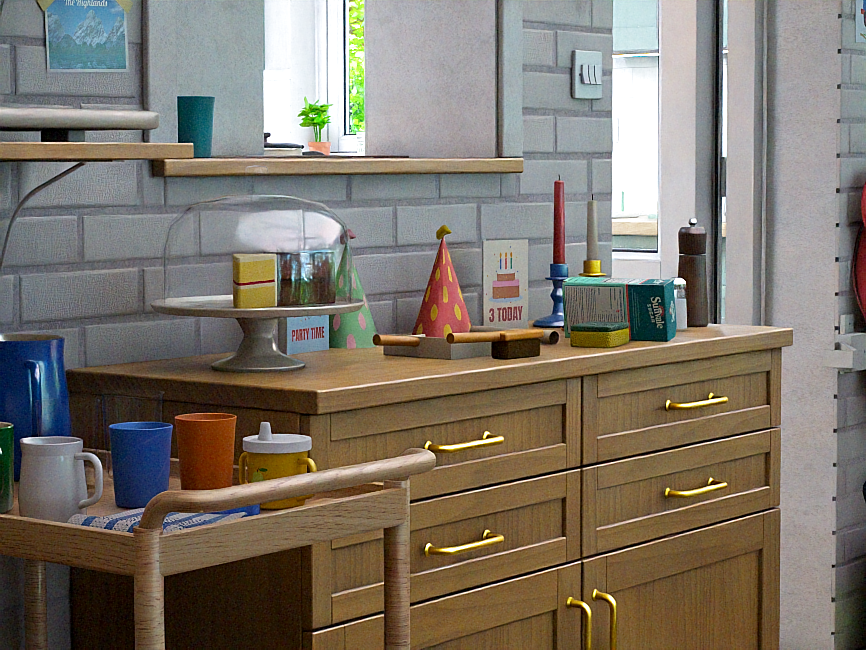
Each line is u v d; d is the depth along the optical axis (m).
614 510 3.161
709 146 4.747
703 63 4.714
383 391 2.677
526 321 3.514
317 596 2.621
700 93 4.712
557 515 3.042
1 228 2.761
